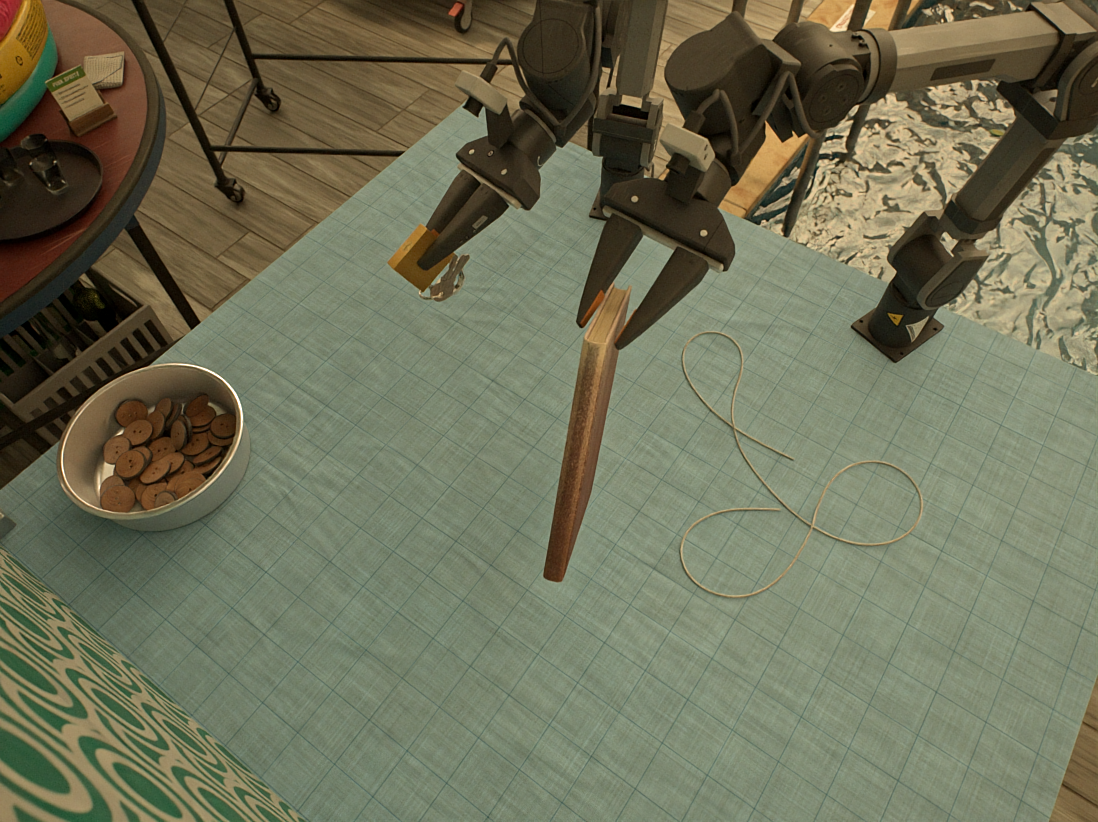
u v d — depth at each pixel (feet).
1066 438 3.137
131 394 3.177
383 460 3.141
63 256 4.571
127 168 4.981
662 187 2.143
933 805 2.439
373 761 2.538
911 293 3.116
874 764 2.505
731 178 2.171
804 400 3.258
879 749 2.529
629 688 2.646
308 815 2.457
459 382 3.340
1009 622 2.743
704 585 2.836
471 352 3.425
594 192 3.955
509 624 2.772
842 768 2.501
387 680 2.676
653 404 3.261
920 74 2.109
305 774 2.521
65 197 4.827
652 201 2.142
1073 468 3.063
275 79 9.470
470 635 2.754
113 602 2.843
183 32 10.042
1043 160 2.601
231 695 2.659
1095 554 2.872
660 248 3.738
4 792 0.933
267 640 2.758
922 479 3.050
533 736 2.570
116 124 5.221
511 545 2.934
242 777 2.309
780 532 2.942
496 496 3.045
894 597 2.799
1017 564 2.856
